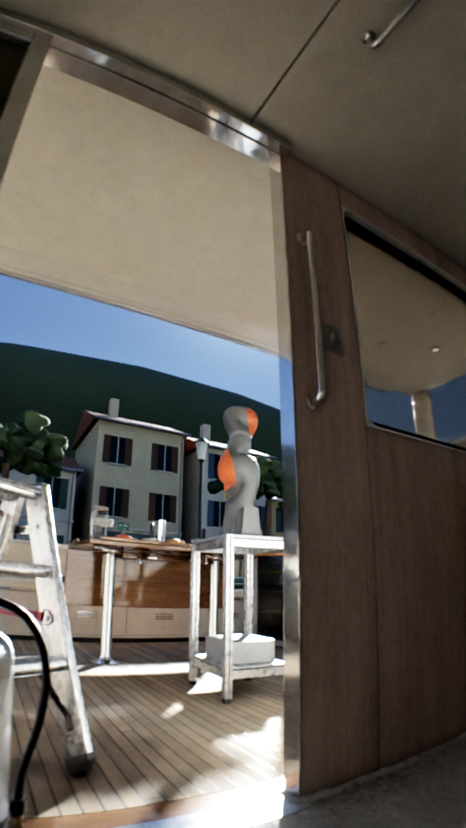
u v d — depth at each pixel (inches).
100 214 84.36
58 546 162.45
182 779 42.58
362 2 42.20
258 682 92.80
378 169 64.62
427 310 111.16
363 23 44.46
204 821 33.64
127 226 87.64
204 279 103.74
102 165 73.34
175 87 52.30
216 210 83.56
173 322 126.40
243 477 96.07
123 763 45.95
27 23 43.35
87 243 92.08
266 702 75.71
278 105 55.84
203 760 48.19
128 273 101.79
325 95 53.92
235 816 34.61
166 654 129.45
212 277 102.99
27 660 42.54
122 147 69.99
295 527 46.03
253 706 73.06
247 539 85.26
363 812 34.26
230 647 77.83
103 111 63.48
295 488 47.13
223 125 57.30
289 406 50.46
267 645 84.43
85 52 47.34
